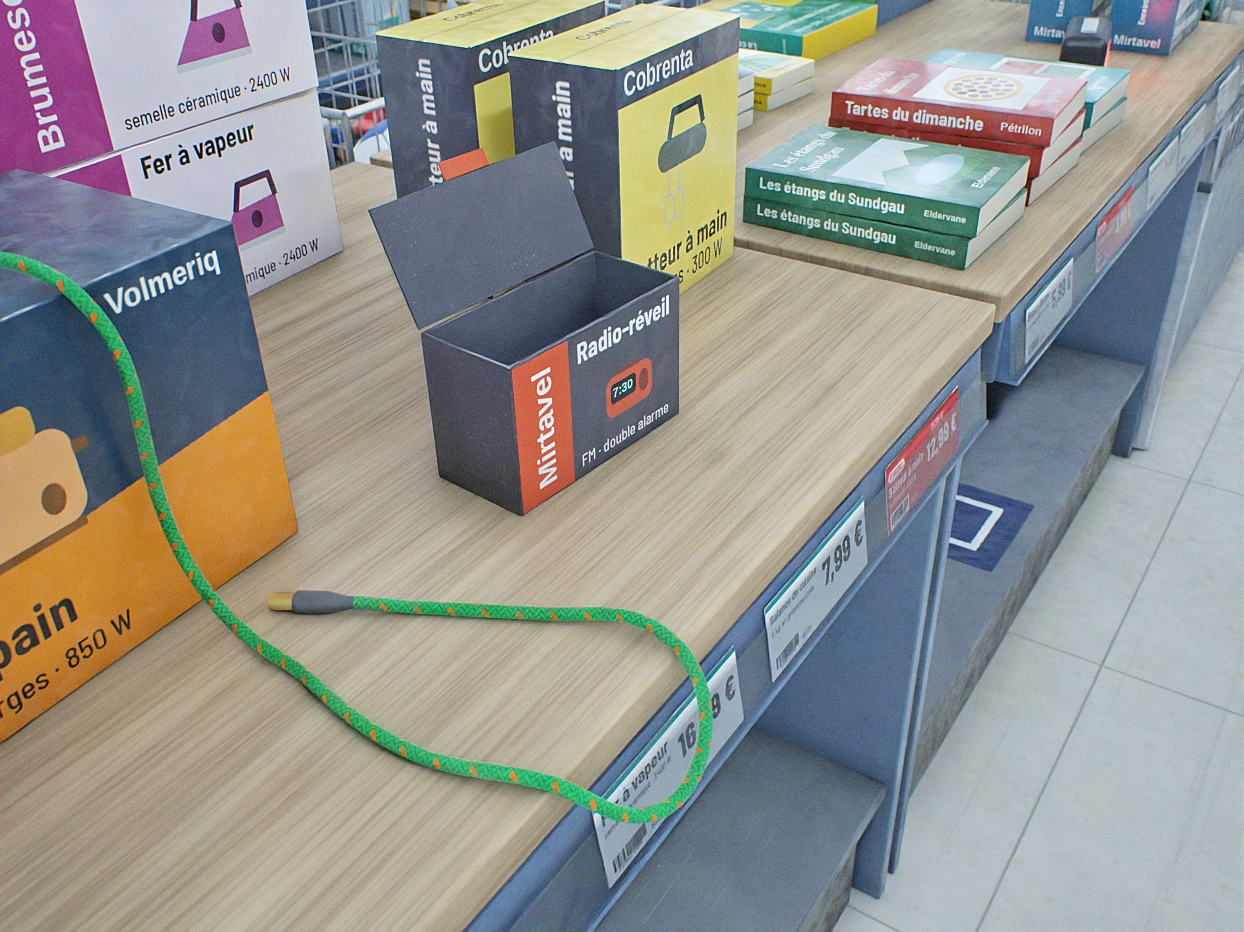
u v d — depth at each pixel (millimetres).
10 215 659
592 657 652
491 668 647
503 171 804
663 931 1192
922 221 1088
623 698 625
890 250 1116
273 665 652
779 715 1393
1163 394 2485
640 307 791
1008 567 1679
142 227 640
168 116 942
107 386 603
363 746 600
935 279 1069
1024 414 2037
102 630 642
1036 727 1689
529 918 583
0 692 597
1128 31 1714
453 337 772
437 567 724
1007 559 1695
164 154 948
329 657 657
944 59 1487
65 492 599
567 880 606
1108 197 1294
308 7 2254
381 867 537
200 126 971
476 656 655
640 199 945
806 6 1832
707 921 1200
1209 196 2018
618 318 776
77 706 629
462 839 549
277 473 727
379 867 537
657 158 950
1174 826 1537
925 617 1258
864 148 1198
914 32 1864
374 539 750
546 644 662
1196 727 1683
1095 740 1666
